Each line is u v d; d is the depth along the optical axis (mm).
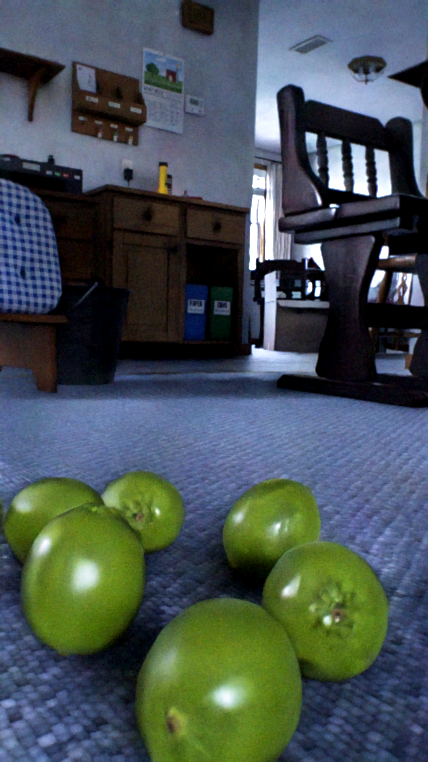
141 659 315
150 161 3736
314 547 296
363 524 550
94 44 3482
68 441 900
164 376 2169
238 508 405
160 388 1732
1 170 2796
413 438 1019
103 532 309
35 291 1527
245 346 4239
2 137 3243
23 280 1516
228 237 3602
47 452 818
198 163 3926
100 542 305
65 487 404
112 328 1775
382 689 295
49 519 391
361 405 1469
